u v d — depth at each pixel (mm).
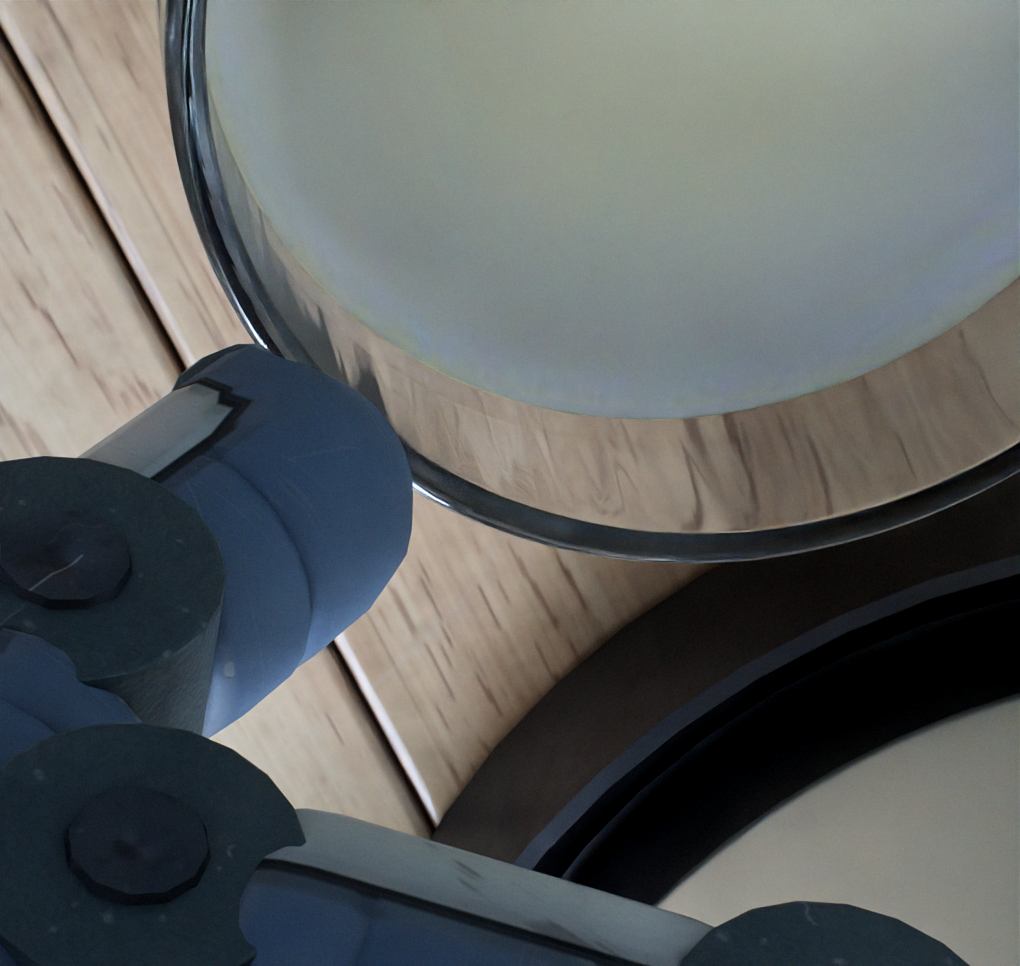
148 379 312
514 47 179
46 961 100
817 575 331
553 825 330
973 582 325
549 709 343
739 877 319
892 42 185
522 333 189
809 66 184
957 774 314
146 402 314
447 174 182
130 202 301
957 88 188
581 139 183
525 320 189
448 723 347
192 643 126
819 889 310
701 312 192
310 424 139
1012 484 339
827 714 329
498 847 337
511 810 338
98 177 298
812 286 193
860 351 195
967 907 300
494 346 189
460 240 185
